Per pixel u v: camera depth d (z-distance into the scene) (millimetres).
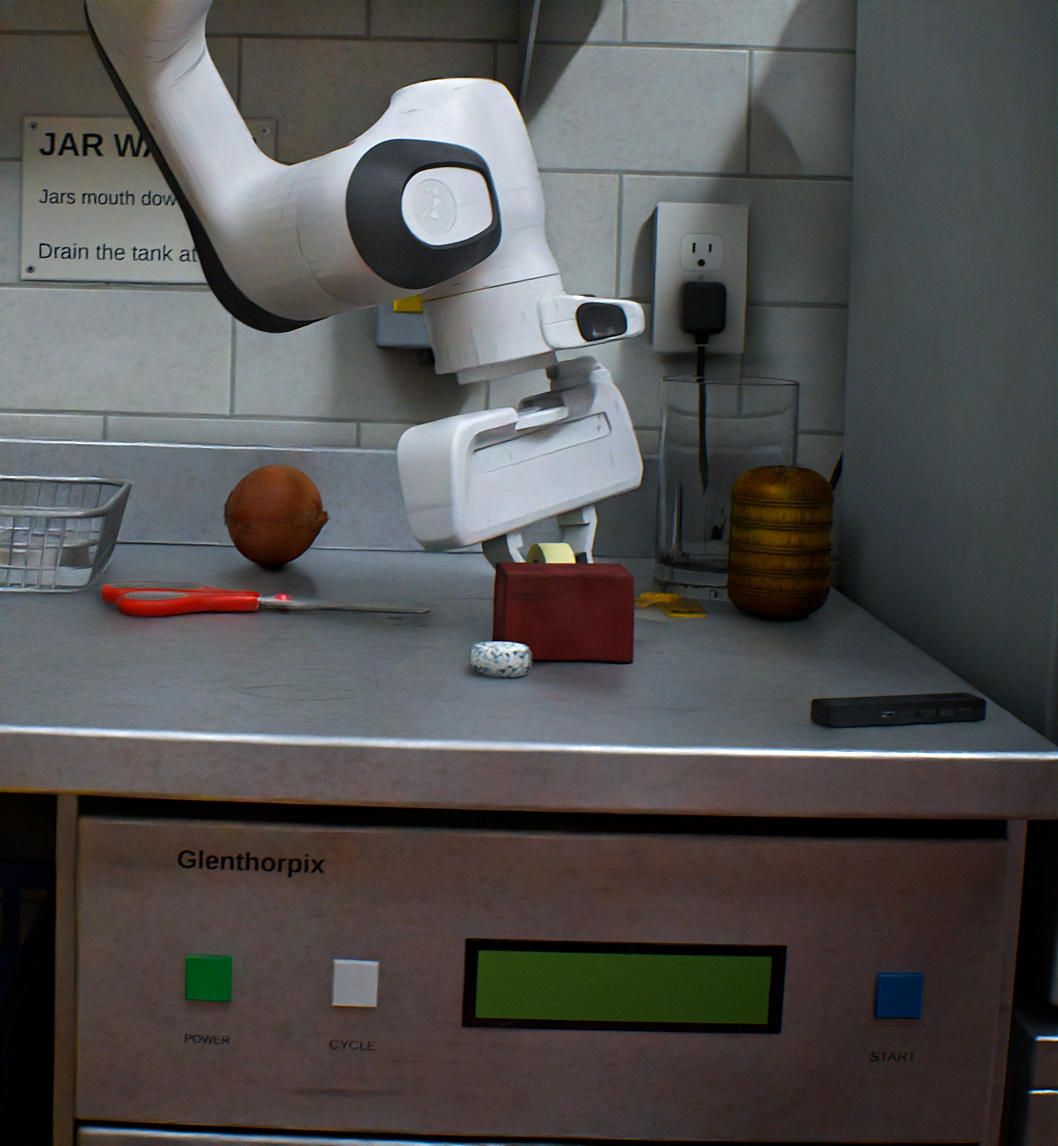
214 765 1029
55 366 1689
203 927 1076
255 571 1545
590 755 1016
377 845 1067
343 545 1663
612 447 1359
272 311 1307
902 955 1053
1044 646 1124
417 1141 1080
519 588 1218
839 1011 1057
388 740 1024
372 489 1659
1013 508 1188
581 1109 1069
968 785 1005
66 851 1098
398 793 1023
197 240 1316
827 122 1636
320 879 1070
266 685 1143
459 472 1243
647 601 1422
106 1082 1084
